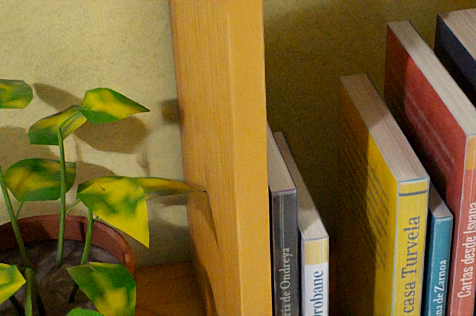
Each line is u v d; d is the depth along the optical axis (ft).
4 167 2.661
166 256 2.921
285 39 2.624
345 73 2.714
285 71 2.674
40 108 2.590
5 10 2.435
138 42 2.546
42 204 2.744
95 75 2.571
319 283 2.108
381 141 2.170
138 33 2.533
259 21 1.695
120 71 2.579
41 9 2.451
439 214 2.125
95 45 2.528
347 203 2.485
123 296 2.146
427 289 2.235
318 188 2.899
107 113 2.295
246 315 2.036
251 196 1.883
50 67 2.535
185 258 2.938
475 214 2.104
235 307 2.112
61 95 2.582
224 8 1.685
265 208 1.904
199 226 2.571
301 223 2.090
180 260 2.939
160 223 2.855
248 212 1.901
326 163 2.858
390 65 2.402
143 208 2.012
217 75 1.876
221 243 2.184
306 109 2.750
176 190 2.231
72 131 2.381
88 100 2.312
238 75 1.741
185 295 2.816
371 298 2.392
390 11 2.641
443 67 2.211
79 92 2.588
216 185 2.123
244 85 1.754
